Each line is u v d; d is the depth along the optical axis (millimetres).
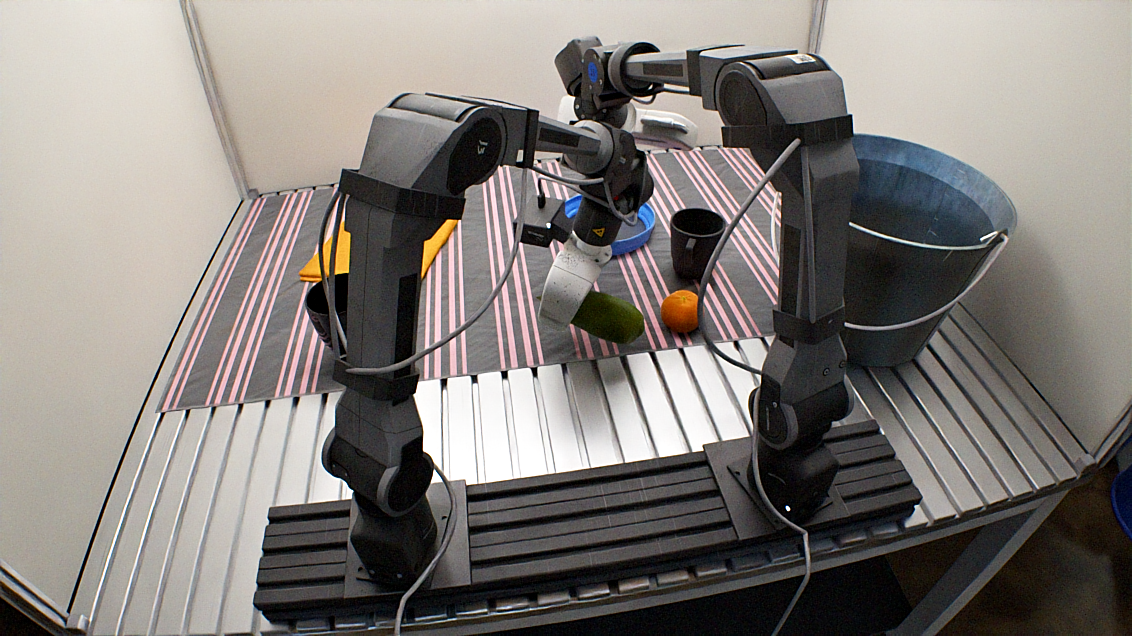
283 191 1295
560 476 672
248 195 1268
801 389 530
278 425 784
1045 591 1339
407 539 539
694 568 627
